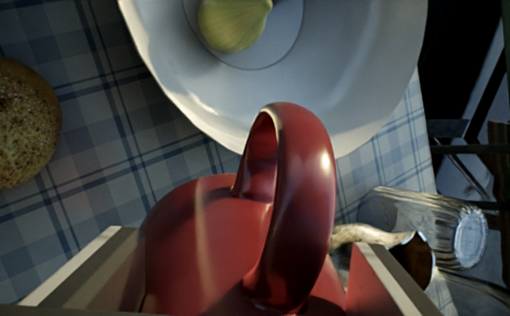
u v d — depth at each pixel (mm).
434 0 1658
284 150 101
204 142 338
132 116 305
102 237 102
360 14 381
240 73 342
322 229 95
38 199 277
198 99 307
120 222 307
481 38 1562
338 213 423
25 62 266
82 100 286
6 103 233
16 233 271
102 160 296
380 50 372
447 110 1485
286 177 97
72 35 280
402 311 73
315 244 94
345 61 380
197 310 99
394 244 323
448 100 1484
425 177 494
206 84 317
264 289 98
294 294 98
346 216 430
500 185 936
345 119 352
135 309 106
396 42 366
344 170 423
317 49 375
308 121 111
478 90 1578
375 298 89
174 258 124
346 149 321
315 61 373
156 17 292
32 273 278
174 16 305
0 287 269
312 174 97
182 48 308
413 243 359
